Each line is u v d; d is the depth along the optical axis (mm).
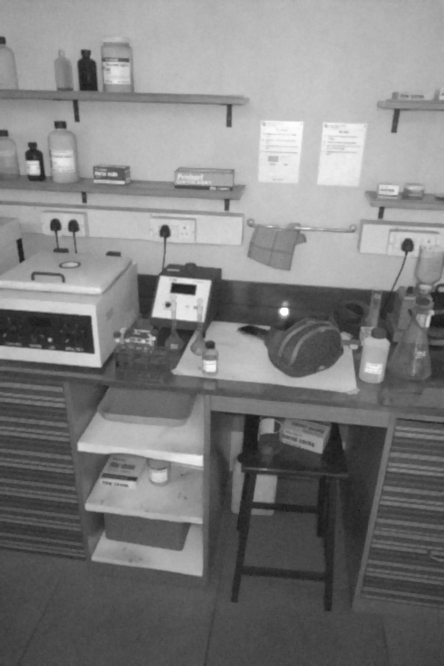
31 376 1582
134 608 1849
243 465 1632
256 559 2054
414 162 1817
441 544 1668
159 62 1793
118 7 1738
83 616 1816
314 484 2455
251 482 1679
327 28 1681
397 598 1799
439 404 1467
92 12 1756
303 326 1560
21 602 1860
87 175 1998
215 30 1728
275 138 1843
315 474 1609
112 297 1641
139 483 1917
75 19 1772
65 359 1592
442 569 1713
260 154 1874
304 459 1666
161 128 1886
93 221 1991
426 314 1761
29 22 1796
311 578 1808
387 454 1548
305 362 1547
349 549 2009
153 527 1937
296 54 1725
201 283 1826
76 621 1799
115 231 1996
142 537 1971
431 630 1799
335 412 1515
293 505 2109
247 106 1814
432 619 1823
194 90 1816
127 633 1763
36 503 1845
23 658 1679
